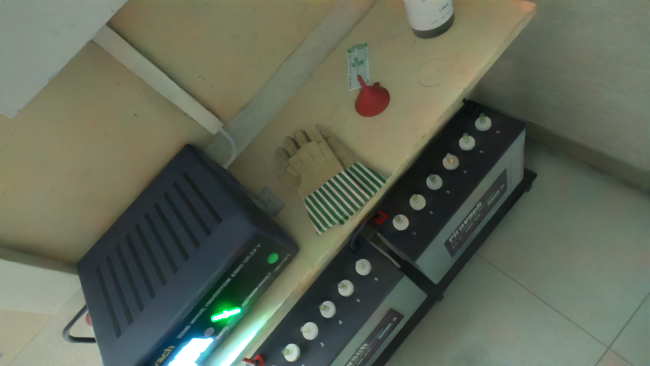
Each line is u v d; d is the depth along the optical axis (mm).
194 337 515
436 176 1004
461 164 1005
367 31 784
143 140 630
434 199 993
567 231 1206
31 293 607
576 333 1074
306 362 943
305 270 579
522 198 1318
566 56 976
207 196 561
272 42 697
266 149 753
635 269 1081
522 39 1039
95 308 556
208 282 482
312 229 609
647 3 723
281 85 781
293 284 577
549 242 1215
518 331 1140
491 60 614
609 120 1053
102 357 503
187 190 590
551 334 1099
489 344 1158
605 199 1200
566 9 862
